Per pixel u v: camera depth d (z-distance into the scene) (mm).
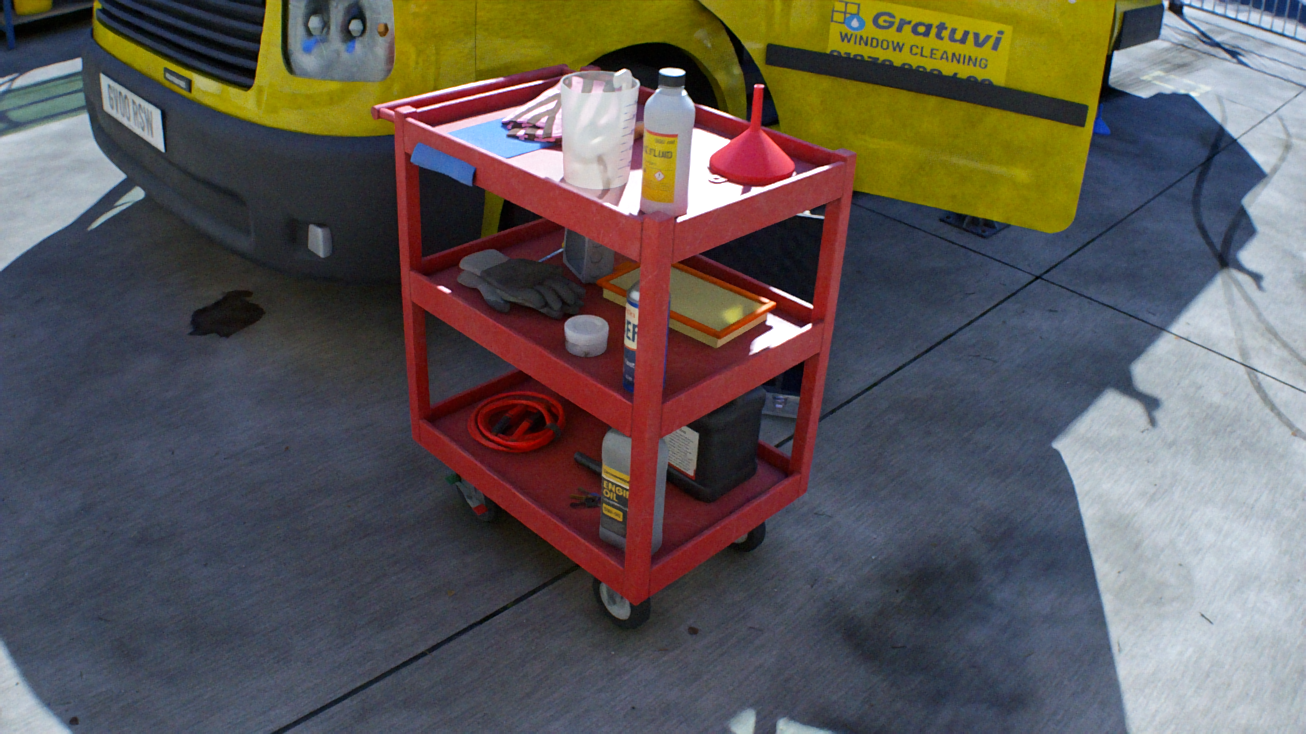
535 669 1743
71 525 1940
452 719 1627
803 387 1860
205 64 2326
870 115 2577
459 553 1994
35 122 4186
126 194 3472
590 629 1838
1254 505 2202
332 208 2179
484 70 2244
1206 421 2524
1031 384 2657
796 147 1732
